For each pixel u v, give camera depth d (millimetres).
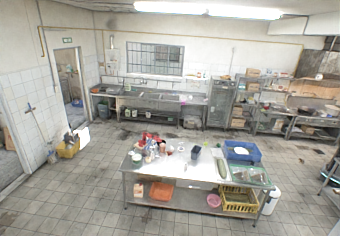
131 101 4538
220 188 2588
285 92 4444
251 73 4216
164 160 2366
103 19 4399
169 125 4910
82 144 3841
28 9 2618
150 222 2354
